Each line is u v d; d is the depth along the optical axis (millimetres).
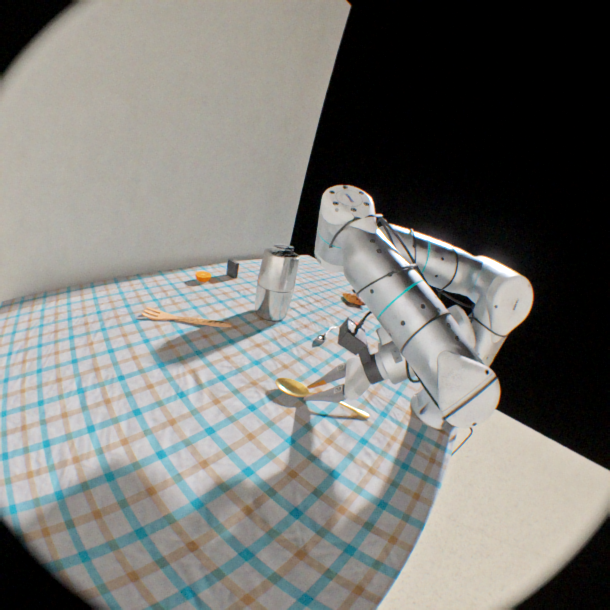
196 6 446
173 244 1071
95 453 258
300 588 164
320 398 503
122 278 859
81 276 748
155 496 245
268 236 1542
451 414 276
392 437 479
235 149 1079
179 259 1132
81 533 121
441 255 465
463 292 507
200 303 848
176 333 655
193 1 417
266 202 1404
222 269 1207
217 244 1276
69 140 472
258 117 1066
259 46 796
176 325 689
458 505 905
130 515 195
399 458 423
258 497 305
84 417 306
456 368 289
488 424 1600
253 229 1424
